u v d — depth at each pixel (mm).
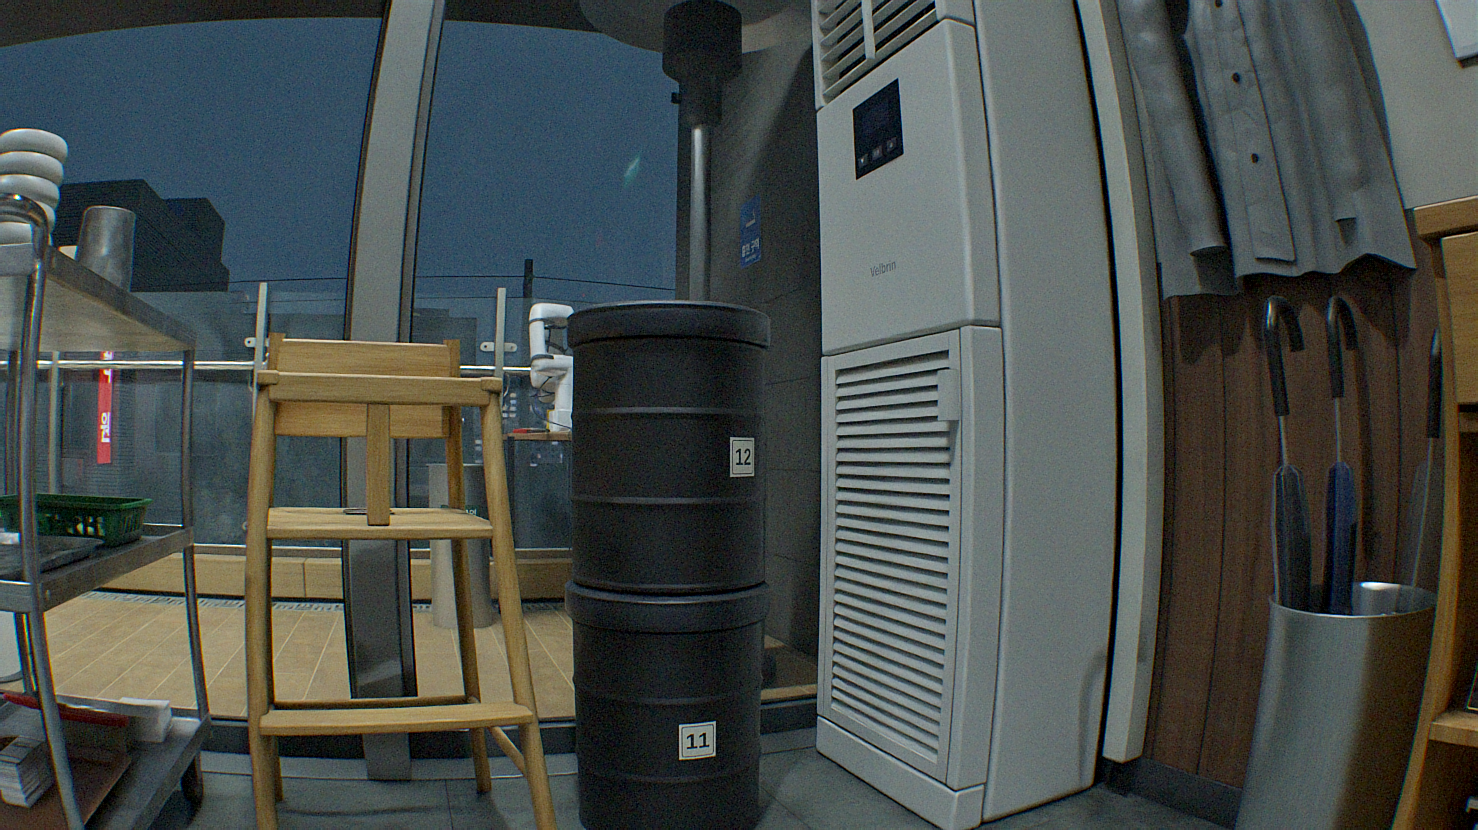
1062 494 1346
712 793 1260
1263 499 1128
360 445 1466
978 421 1285
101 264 957
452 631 2877
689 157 3911
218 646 2290
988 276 1304
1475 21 628
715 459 1283
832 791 1501
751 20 2702
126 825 777
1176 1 1182
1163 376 1351
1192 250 1172
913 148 1427
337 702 1317
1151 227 1355
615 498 1274
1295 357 1069
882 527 1534
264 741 893
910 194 1442
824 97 1770
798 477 2772
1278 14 984
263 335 3254
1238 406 1185
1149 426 1327
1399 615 656
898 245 1483
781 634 2863
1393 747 649
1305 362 1050
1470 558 528
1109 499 1389
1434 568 797
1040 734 1324
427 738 1593
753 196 3163
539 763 1065
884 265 1529
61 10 2654
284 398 976
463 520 1171
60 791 587
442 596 2937
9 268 594
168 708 1182
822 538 1747
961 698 1268
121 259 989
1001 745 1292
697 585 1262
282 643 2448
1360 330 943
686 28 2356
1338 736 684
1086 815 1266
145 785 916
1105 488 1386
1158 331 1346
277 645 2413
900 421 1497
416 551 3500
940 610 1351
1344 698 686
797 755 1715
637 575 1259
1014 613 1303
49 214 692
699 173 2425
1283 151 1013
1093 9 1367
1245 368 1170
